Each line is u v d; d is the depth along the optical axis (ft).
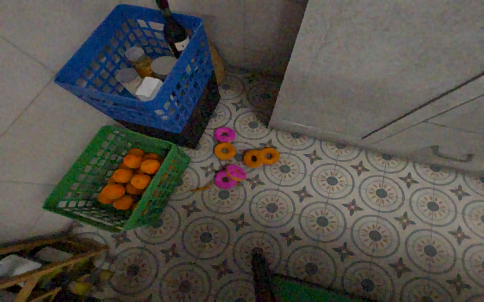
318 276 2.366
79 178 2.434
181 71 1.796
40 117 1.791
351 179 2.773
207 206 2.646
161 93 1.616
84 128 2.252
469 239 2.507
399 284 2.338
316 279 2.355
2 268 1.712
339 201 2.669
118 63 2.175
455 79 1.310
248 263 2.413
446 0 0.919
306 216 2.602
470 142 1.915
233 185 2.619
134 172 2.575
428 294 2.304
